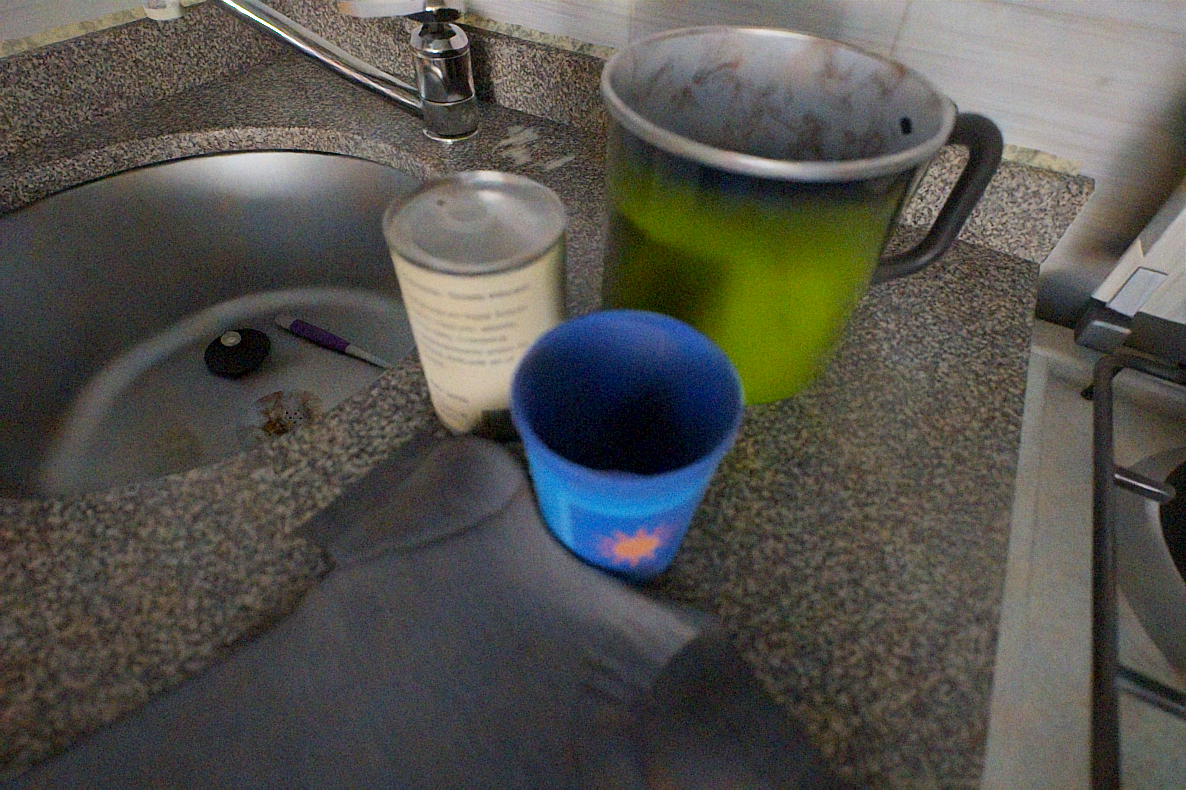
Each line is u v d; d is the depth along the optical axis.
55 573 0.247
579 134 0.530
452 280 0.223
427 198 0.256
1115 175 0.384
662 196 0.244
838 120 0.318
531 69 0.522
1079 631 0.286
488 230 0.241
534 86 0.531
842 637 0.241
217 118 0.526
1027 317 0.381
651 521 0.194
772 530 0.272
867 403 0.327
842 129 0.319
